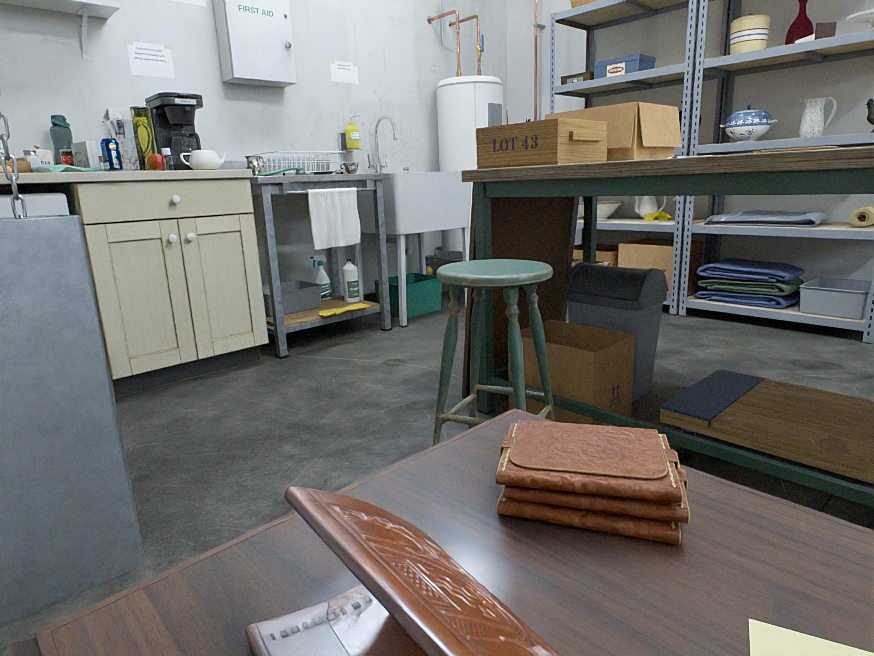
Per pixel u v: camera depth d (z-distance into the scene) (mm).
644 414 1958
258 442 1859
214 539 1352
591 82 3399
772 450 1450
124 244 2185
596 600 252
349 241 2817
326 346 2937
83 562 839
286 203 3281
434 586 185
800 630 231
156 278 2284
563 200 2269
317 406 2143
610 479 297
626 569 271
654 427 1541
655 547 286
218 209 2407
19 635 1079
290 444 1835
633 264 3474
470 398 1706
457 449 398
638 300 1918
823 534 291
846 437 1426
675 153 3114
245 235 2506
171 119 2458
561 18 3463
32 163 2148
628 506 292
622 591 257
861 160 1065
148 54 2676
